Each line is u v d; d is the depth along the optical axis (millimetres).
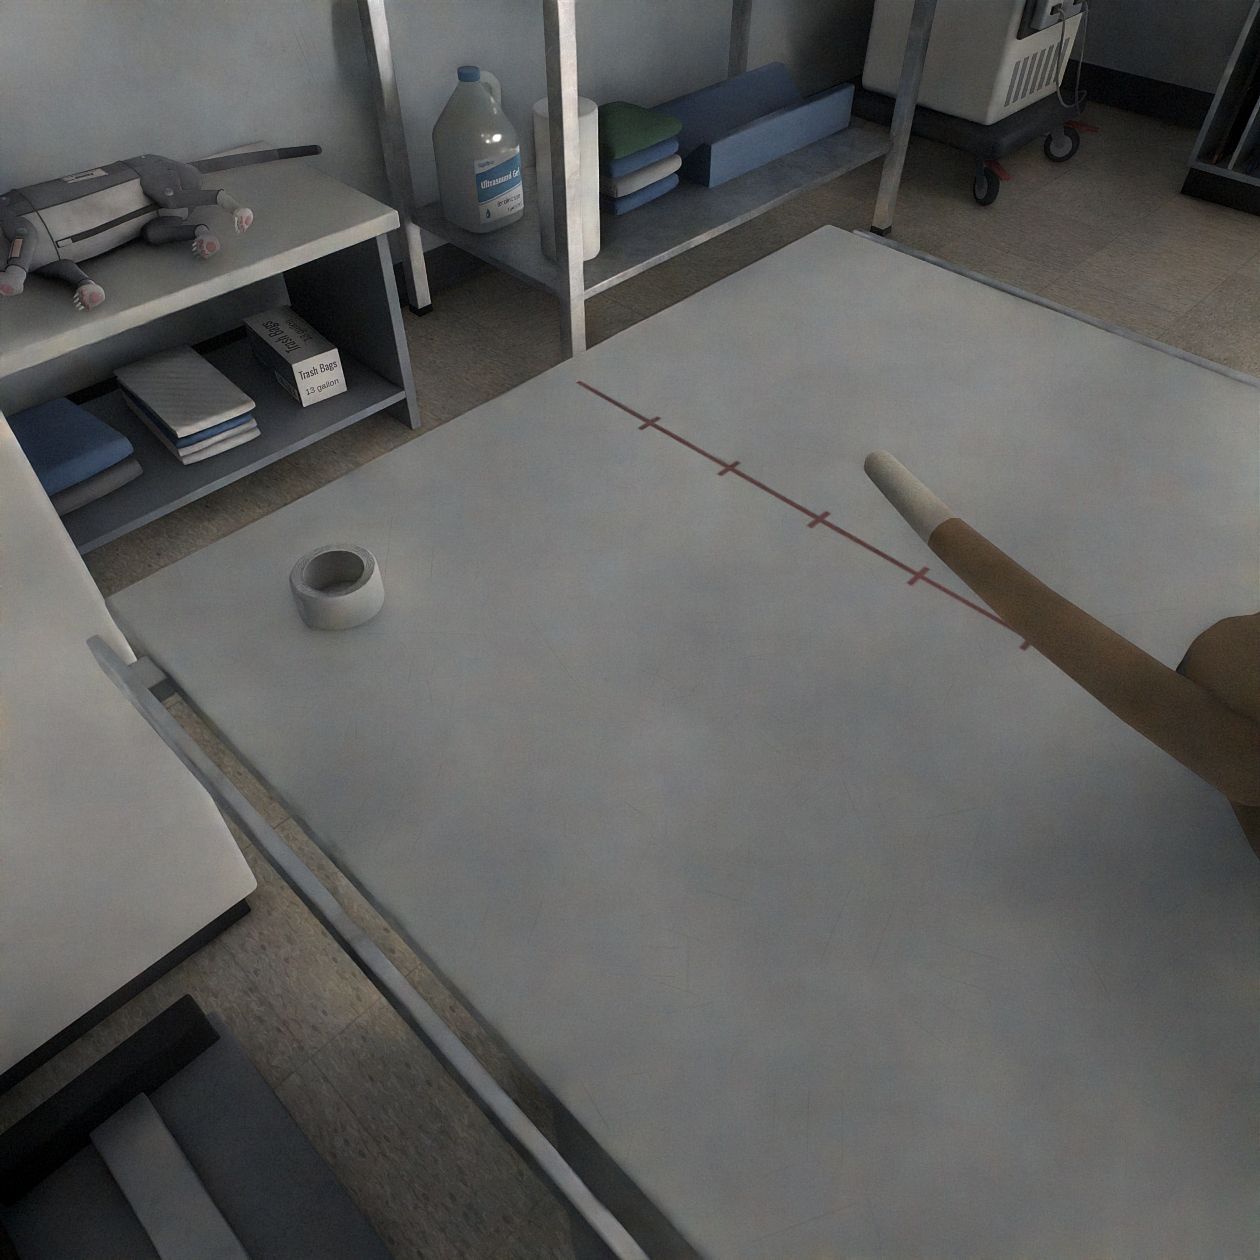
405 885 437
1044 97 2871
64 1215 1020
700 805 467
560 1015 397
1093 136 3154
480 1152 1093
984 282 838
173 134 1826
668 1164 360
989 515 616
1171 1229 348
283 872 454
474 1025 1189
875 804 468
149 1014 1197
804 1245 343
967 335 766
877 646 538
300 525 605
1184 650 538
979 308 795
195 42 1775
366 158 2127
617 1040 391
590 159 1904
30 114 1652
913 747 491
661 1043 390
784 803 468
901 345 755
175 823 1077
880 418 688
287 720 500
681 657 532
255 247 1615
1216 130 2745
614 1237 348
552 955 415
